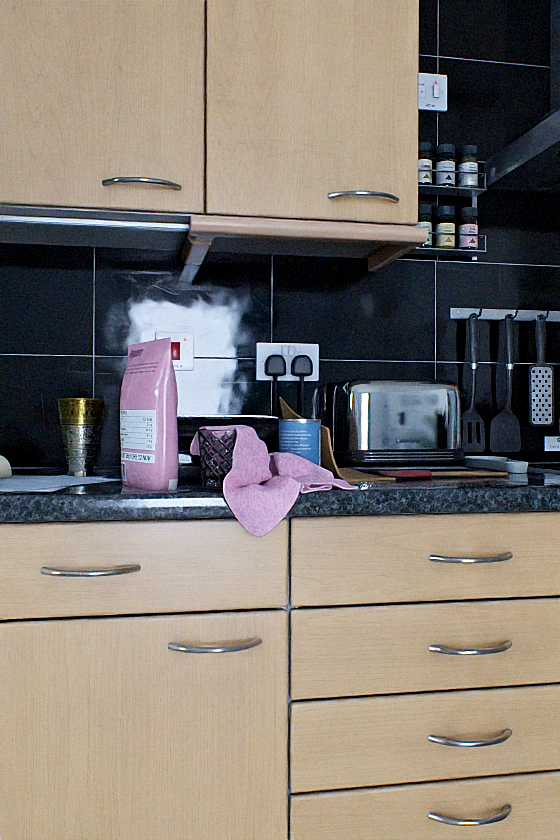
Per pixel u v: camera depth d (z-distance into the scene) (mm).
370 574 1227
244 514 1151
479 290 1882
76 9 1398
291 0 1472
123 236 1623
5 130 1375
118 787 1154
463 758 1257
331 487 1211
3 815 1124
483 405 1885
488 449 1887
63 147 1394
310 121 1479
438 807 1249
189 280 1751
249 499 1165
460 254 1850
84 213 1439
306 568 1207
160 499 1145
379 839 1231
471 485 1294
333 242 1673
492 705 1266
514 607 1273
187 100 1435
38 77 1386
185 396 1750
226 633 1184
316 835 1211
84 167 1401
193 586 1175
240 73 1454
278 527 1199
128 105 1415
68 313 1701
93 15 1404
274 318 1788
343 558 1219
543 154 1640
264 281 1783
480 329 1883
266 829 1196
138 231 1579
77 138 1399
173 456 1192
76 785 1143
